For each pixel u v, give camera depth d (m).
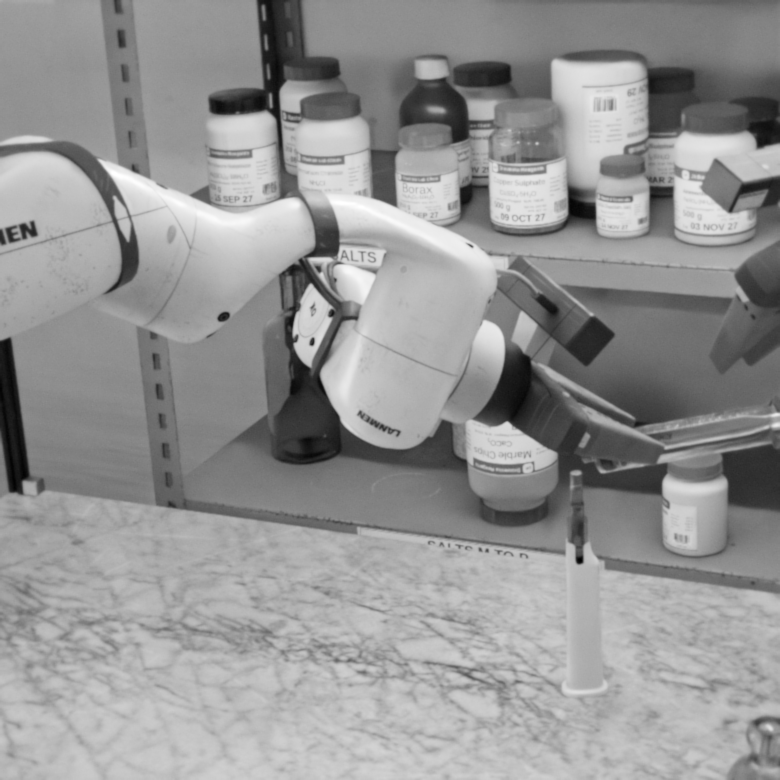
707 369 2.439
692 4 2.286
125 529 2.168
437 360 1.223
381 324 1.223
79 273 1.059
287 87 2.382
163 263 1.139
